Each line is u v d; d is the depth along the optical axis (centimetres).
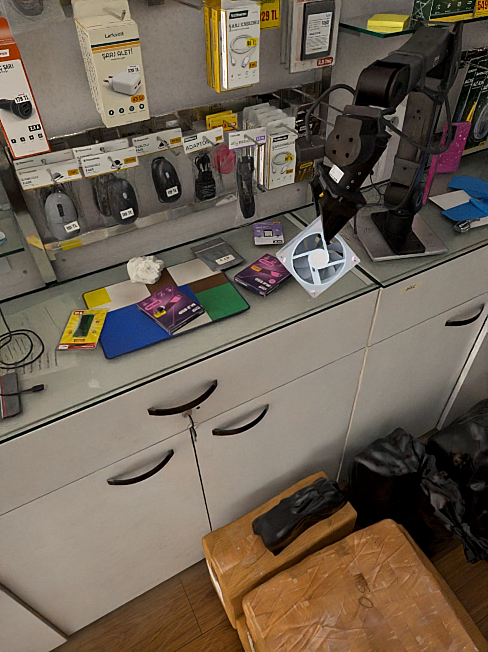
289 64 96.5
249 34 81.3
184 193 112.7
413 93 90.6
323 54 95.2
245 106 104.2
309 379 112.9
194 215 118.0
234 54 82.2
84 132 90.9
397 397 146.2
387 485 141.4
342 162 70.5
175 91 96.8
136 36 73.5
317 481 131.7
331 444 144.4
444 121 141.5
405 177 101.0
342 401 129.5
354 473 146.2
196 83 97.9
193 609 143.4
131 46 74.2
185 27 90.2
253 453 122.4
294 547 123.9
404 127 95.9
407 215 109.2
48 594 115.1
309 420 126.7
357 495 151.0
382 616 107.5
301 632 105.0
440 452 151.5
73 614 128.9
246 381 100.2
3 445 76.8
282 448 129.1
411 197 103.9
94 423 84.5
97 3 70.3
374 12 107.9
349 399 130.9
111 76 75.8
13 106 69.9
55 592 116.2
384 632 105.4
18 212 93.4
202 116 100.7
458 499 134.3
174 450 103.0
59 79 85.2
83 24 71.3
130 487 103.5
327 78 109.1
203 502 125.7
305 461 142.6
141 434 93.5
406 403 153.1
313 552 128.9
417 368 139.9
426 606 109.3
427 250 109.6
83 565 114.7
